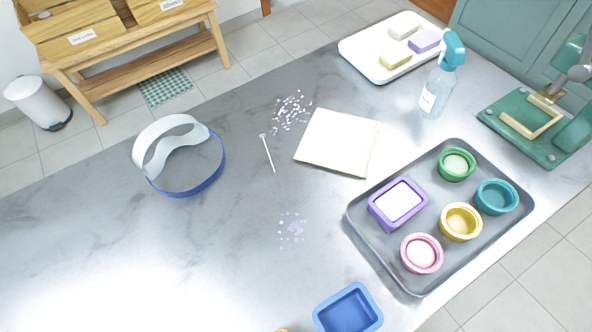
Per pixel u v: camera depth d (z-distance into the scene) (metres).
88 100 1.793
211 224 0.602
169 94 2.030
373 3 2.483
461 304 1.305
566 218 1.476
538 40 1.707
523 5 1.692
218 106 0.766
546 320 1.258
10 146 1.892
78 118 1.986
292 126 0.720
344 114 0.716
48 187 0.666
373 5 2.469
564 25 1.573
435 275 0.529
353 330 0.486
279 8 2.515
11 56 1.772
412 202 0.566
